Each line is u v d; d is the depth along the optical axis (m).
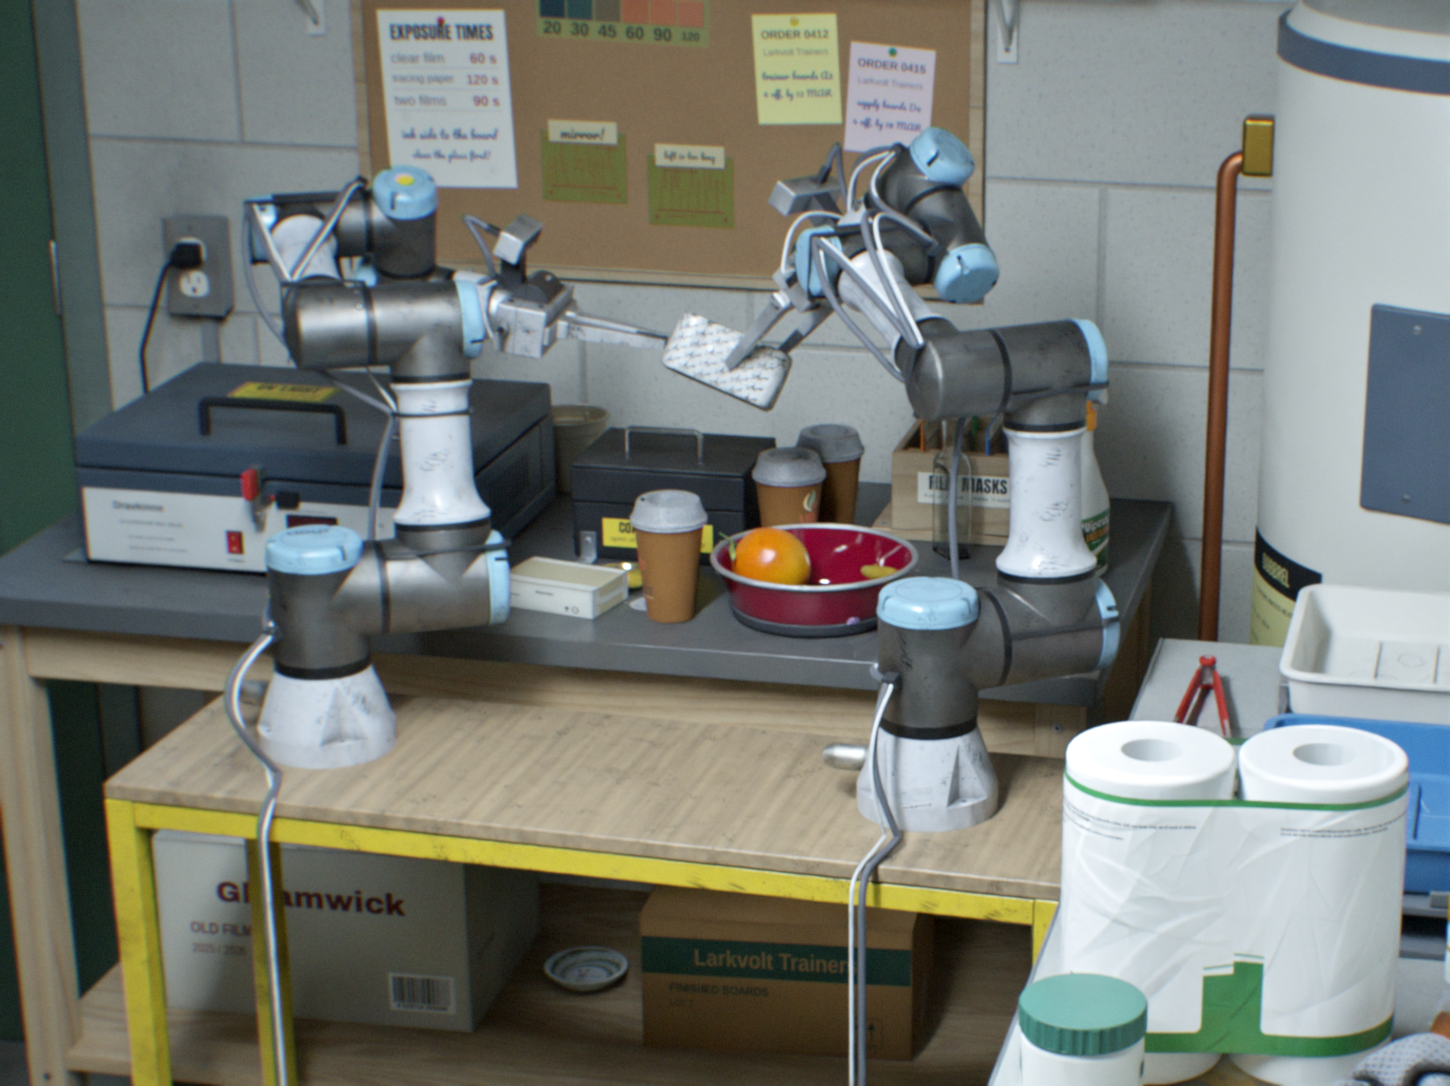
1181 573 3.508
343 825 2.752
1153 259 3.387
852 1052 2.671
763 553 3.069
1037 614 2.711
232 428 3.197
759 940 3.310
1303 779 1.989
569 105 3.439
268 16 3.481
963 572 3.228
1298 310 2.948
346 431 3.147
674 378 3.541
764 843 2.679
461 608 2.840
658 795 2.779
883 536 3.147
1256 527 3.126
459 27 3.431
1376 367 2.861
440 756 2.863
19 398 3.711
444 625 2.854
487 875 3.414
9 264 3.652
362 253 2.976
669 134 3.429
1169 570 3.510
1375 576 2.936
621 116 3.433
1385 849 2.010
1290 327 2.968
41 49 3.535
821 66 3.368
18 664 3.180
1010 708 2.994
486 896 3.415
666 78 3.408
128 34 3.520
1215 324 3.144
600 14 3.395
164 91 3.536
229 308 3.594
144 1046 2.885
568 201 3.479
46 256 3.639
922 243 2.774
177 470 3.158
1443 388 2.830
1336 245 2.874
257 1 3.477
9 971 4.006
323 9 3.461
